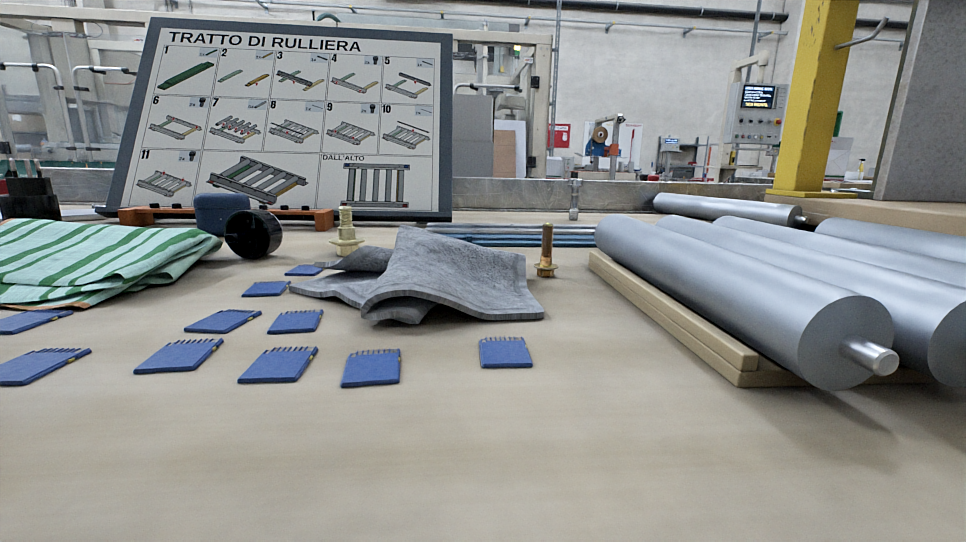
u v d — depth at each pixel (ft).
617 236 1.171
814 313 0.540
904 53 2.050
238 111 2.085
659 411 0.557
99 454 0.450
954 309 0.556
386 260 1.071
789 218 2.123
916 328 0.582
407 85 2.217
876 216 1.827
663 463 0.460
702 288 0.759
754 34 13.190
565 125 27.396
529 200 2.861
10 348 0.682
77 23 11.691
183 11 23.941
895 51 28.347
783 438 0.508
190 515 0.378
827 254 0.791
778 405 0.578
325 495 0.404
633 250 1.056
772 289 0.619
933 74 2.015
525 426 0.517
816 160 2.267
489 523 0.378
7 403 0.535
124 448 0.460
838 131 29.244
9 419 0.504
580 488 0.421
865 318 0.539
